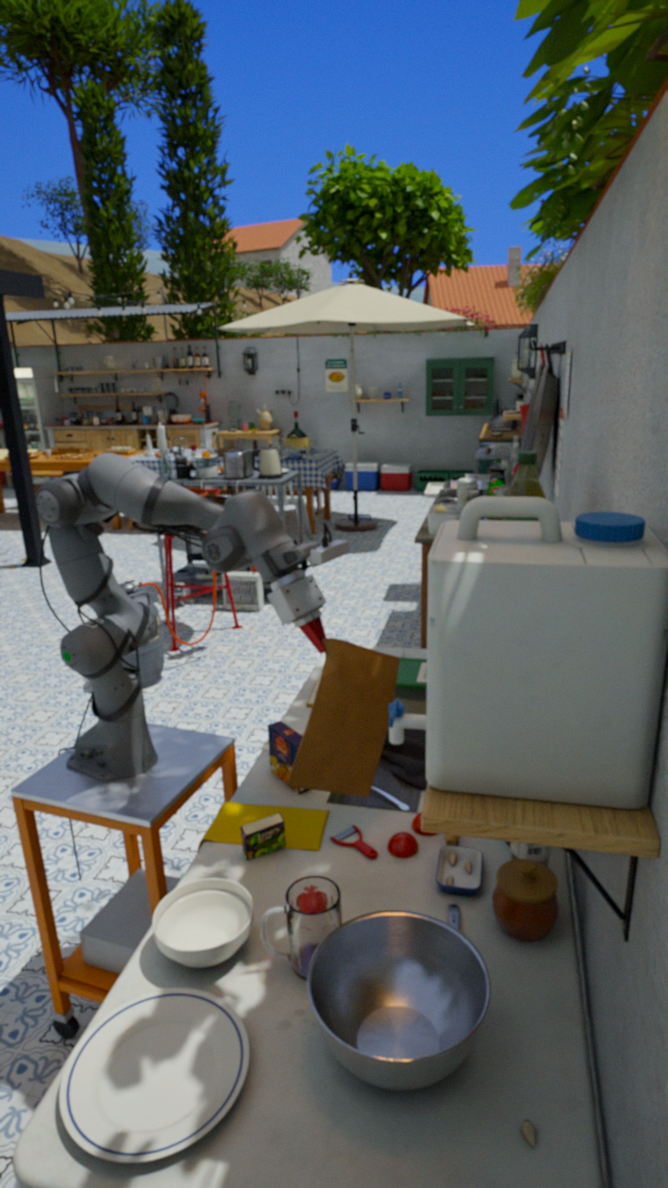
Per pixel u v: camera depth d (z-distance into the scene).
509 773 0.774
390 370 9.457
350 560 6.375
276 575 1.351
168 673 4.155
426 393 9.100
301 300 6.703
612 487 1.143
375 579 5.806
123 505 1.466
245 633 4.732
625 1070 0.841
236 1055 1.024
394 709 0.862
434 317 6.121
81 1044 1.044
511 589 0.711
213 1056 1.037
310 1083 1.002
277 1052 1.048
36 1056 1.865
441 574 0.722
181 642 4.187
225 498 4.716
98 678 1.620
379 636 4.615
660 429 0.802
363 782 1.477
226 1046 1.040
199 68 11.038
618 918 0.928
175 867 2.551
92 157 11.969
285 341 9.637
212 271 12.814
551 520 0.764
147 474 1.472
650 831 0.726
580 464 1.653
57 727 3.567
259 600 5.104
